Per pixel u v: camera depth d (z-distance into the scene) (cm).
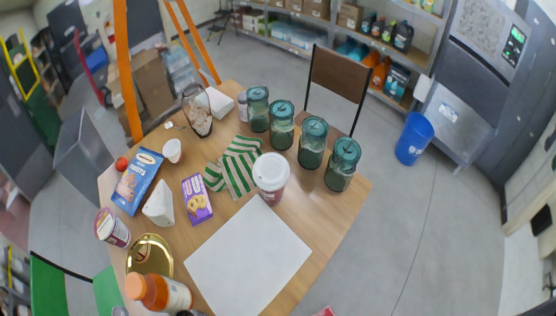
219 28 301.6
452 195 124.3
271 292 37.1
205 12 377.4
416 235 108.4
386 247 106.6
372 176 143.0
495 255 75.8
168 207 45.1
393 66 171.9
